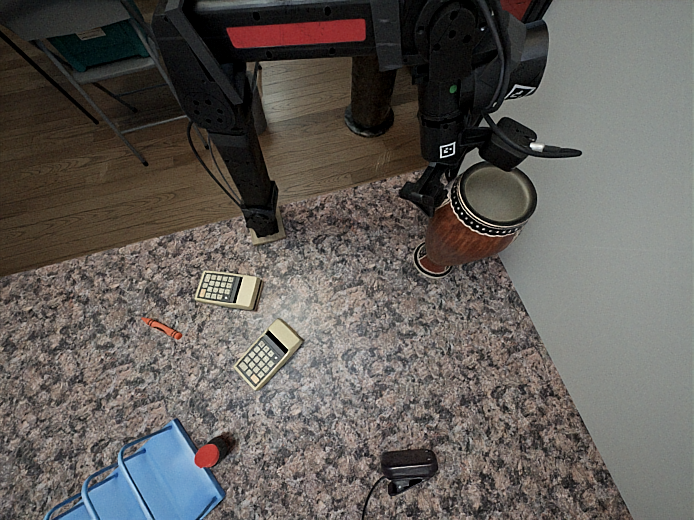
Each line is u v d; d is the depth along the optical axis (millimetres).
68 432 527
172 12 205
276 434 525
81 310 603
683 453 374
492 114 541
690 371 341
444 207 401
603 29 332
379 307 603
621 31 316
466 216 368
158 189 1532
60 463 511
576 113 388
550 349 563
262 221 549
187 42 225
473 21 208
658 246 338
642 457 433
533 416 533
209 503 459
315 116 1701
